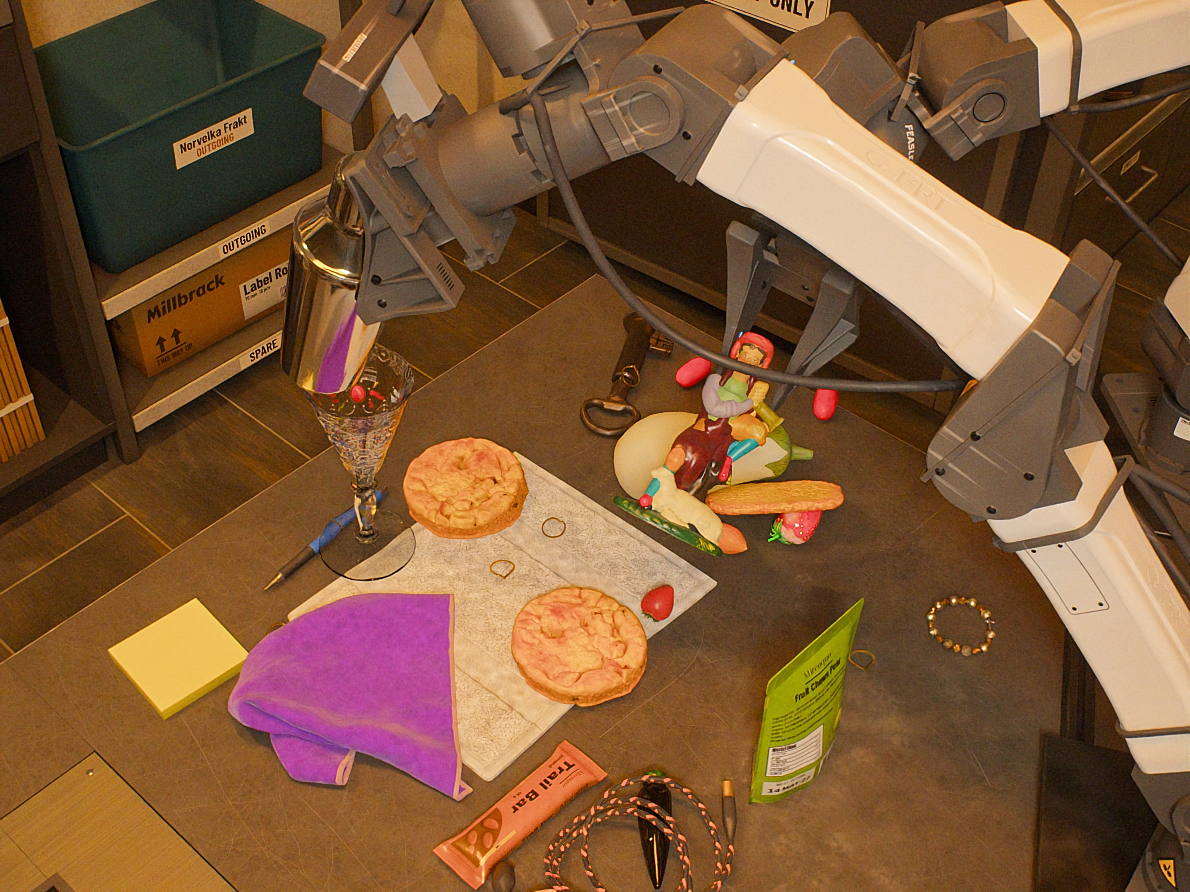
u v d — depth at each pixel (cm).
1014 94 87.9
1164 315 111.3
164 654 103.9
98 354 233.8
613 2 74.8
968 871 93.5
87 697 102.1
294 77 241.2
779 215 72.3
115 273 234.7
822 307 89.5
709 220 259.4
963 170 220.0
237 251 246.1
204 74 265.1
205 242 241.8
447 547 113.2
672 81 69.8
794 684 90.1
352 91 73.0
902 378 250.8
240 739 99.8
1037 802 97.5
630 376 127.0
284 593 109.8
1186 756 78.9
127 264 234.7
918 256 69.5
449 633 106.0
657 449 111.4
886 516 117.6
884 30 215.2
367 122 256.3
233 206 246.5
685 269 270.2
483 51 296.5
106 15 248.6
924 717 102.7
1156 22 87.7
